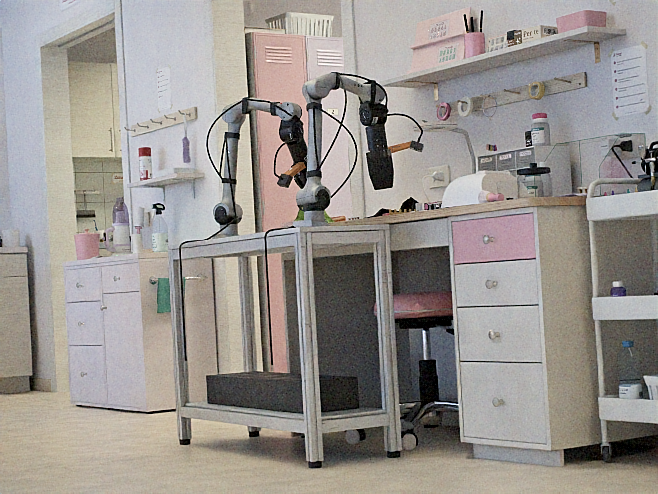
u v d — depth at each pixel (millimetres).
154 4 6980
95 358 6758
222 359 6471
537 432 3830
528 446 3862
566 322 3842
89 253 6961
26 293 8398
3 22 8775
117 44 7333
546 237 3818
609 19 4329
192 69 6660
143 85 7113
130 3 7213
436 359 5122
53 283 8220
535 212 3809
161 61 6933
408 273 5162
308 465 4150
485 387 4012
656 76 4172
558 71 4529
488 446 4069
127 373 6455
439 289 4625
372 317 5134
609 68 4335
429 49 4992
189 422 4918
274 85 6612
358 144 5484
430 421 4594
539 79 4607
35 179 8397
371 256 5147
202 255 4698
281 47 6646
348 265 5086
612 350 3937
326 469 4035
